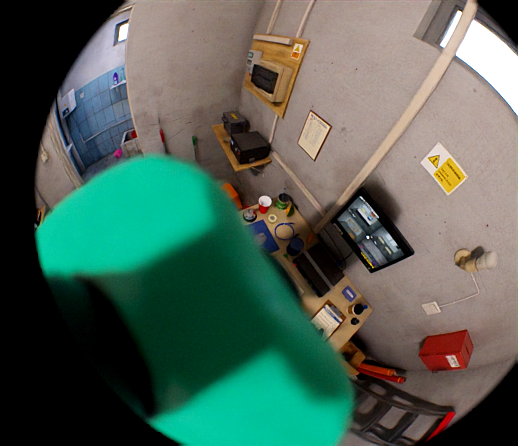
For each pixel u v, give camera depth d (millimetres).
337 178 778
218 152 1630
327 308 796
